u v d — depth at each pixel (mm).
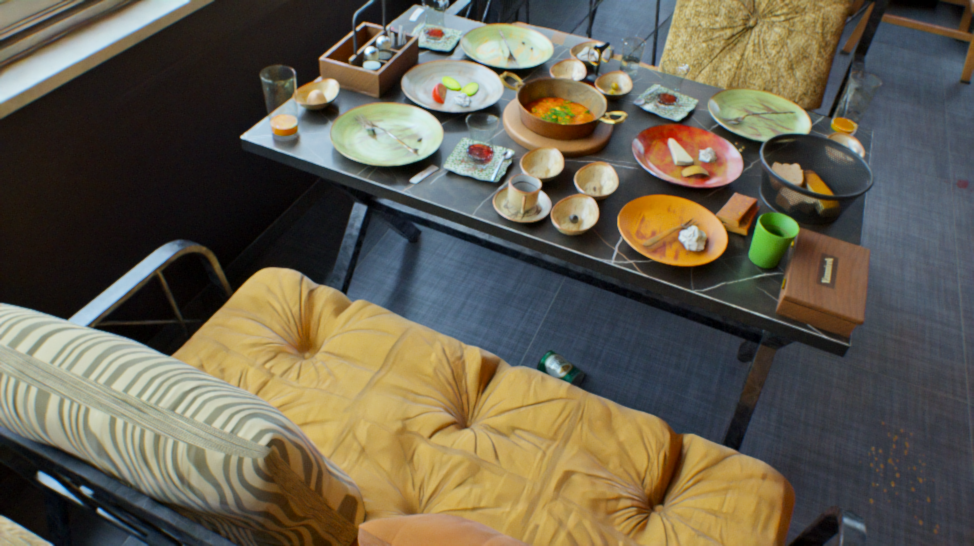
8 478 1650
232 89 1946
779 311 1248
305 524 982
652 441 1353
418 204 1417
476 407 1445
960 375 2196
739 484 1297
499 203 1399
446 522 825
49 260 1567
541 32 2445
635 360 2138
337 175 1459
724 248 1329
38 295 1570
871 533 1796
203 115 1873
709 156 1552
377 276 2305
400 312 2203
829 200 1372
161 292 1945
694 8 2227
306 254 2352
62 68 1405
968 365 2228
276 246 2368
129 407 807
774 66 2193
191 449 781
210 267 1543
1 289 1478
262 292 1545
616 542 1240
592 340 2182
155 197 1806
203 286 2109
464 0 2327
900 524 1820
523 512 1231
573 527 1221
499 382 1441
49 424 837
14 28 1396
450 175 1467
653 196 1429
